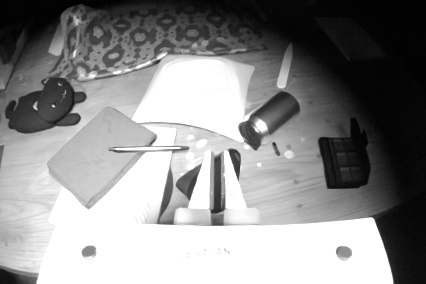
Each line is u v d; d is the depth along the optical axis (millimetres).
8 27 829
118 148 479
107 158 484
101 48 752
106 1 2195
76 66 685
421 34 1099
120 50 751
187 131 583
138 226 100
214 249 92
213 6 894
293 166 532
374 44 780
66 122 580
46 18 2189
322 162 537
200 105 557
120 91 655
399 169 521
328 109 622
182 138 572
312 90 658
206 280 83
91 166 474
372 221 97
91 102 635
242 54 739
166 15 859
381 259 82
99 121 535
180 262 88
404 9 2315
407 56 1256
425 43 1049
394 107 614
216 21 833
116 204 452
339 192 496
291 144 563
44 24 889
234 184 136
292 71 699
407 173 514
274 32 808
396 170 520
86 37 715
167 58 670
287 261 87
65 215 438
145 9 885
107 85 669
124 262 87
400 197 481
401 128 574
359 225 97
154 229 99
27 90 669
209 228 100
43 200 481
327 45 777
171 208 482
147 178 486
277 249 91
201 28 811
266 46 742
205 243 94
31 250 416
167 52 687
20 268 388
